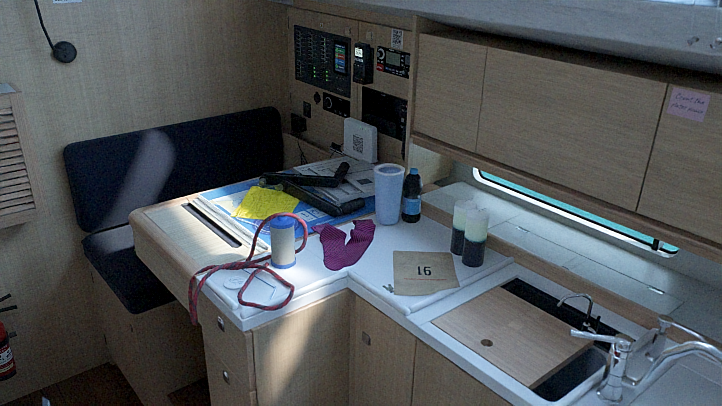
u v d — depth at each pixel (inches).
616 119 53.49
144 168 88.10
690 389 45.51
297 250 61.53
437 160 80.01
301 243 64.84
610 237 66.11
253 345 53.49
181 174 92.10
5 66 74.96
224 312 54.78
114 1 80.46
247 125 97.46
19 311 86.97
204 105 94.32
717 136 47.30
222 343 57.67
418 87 72.00
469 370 48.09
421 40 69.59
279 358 56.19
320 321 58.07
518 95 61.03
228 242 67.45
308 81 98.14
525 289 59.35
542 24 51.54
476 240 59.66
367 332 58.79
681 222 51.35
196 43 89.89
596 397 44.49
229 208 72.88
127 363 88.02
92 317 94.78
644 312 52.06
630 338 42.20
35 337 89.91
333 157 90.86
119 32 82.27
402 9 67.49
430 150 73.49
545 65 57.68
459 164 81.43
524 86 60.18
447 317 53.20
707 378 46.70
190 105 92.79
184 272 61.18
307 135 102.96
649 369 41.05
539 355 48.75
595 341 54.43
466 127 67.68
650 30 43.75
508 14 54.14
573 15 48.54
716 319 53.45
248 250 65.17
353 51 87.23
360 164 83.52
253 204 73.98
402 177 66.96
